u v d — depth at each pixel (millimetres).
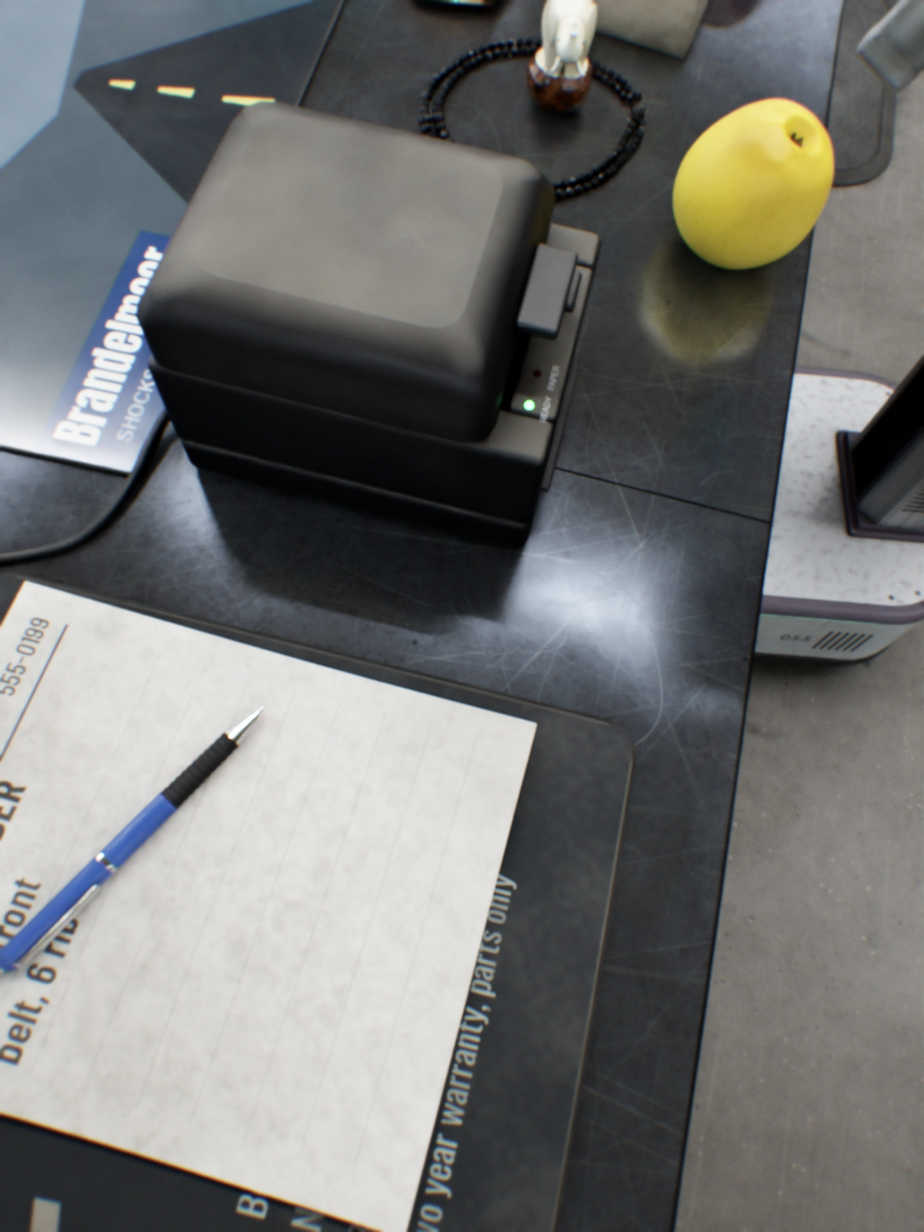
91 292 467
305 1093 324
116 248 480
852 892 1361
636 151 544
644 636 416
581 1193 326
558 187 521
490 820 366
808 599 1262
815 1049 1269
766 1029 1275
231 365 343
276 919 346
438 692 393
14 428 431
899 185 1988
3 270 469
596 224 517
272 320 327
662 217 523
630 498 445
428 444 360
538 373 370
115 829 355
